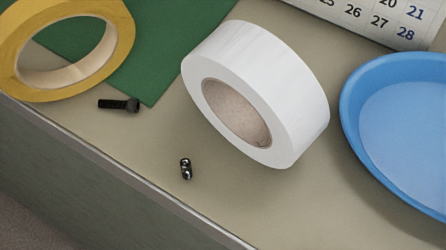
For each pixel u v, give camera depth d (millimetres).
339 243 426
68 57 498
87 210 830
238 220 434
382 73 473
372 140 460
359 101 469
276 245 425
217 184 447
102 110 477
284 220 434
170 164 455
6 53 402
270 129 390
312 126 391
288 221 433
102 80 486
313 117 387
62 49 502
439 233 429
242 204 440
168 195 443
